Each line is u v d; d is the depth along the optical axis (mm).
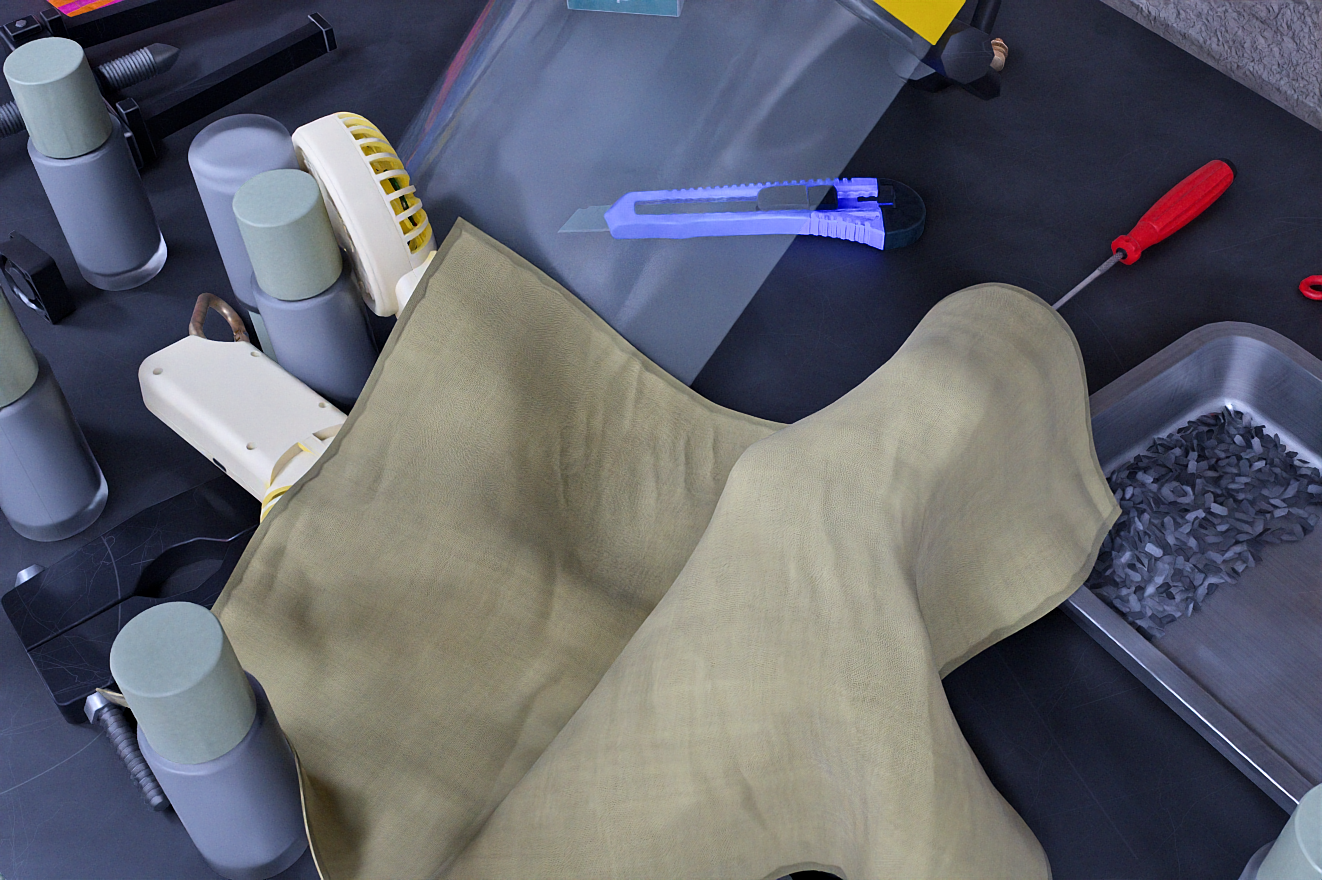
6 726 562
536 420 596
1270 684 549
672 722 454
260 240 568
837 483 467
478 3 852
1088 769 533
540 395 600
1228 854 510
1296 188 724
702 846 461
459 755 545
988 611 532
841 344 670
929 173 742
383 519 552
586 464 610
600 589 569
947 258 703
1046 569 537
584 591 563
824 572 446
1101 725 544
